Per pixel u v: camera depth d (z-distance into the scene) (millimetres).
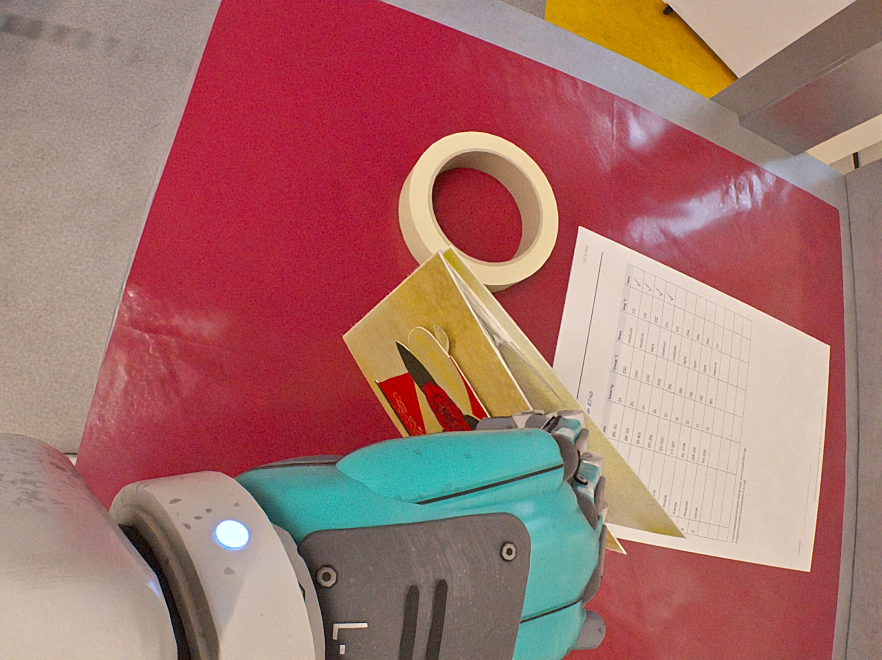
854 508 475
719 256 453
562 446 103
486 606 86
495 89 397
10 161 1011
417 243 336
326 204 337
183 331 295
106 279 1055
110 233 1071
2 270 980
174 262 298
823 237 517
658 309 415
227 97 324
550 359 375
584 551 100
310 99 344
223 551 62
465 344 188
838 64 395
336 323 327
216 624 56
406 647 78
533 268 353
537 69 415
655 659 368
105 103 1102
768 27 1581
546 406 189
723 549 403
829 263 514
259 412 302
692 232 445
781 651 414
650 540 380
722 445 418
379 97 362
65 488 57
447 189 368
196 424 290
